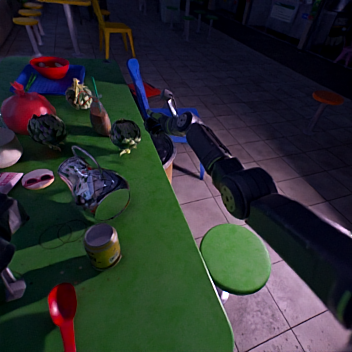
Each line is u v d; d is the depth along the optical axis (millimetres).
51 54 3612
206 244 922
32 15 3554
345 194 1901
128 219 624
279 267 1355
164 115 701
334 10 5154
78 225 596
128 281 506
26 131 830
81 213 532
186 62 4129
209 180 1853
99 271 516
